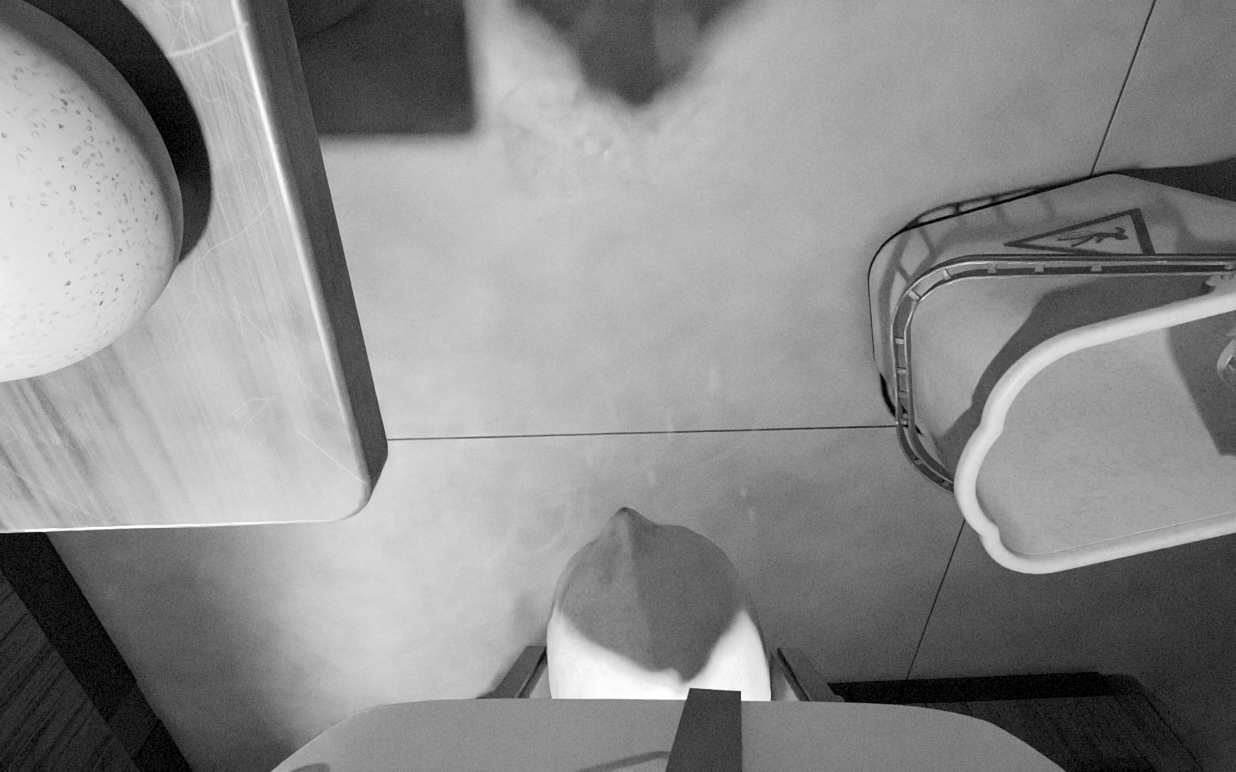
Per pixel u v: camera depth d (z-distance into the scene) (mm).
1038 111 901
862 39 844
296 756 80
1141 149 934
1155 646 1540
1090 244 770
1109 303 656
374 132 875
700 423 1147
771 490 1234
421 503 1211
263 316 212
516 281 994
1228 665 1593
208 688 1459
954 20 838
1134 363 980
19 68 130
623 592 138
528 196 929
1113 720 1398
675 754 69
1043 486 849
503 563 1301
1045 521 807
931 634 1479
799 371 1101
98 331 155
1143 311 605
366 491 253
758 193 942
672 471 1200
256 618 1350
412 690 1497
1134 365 977
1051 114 904
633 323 1040
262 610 1339
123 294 155
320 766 77
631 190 931
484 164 903
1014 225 872
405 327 1025
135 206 151
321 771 77
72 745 1258
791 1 819
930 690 1537
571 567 153
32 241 132
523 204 934
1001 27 845
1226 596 1457
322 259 212
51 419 228
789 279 1013
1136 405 915
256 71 176
